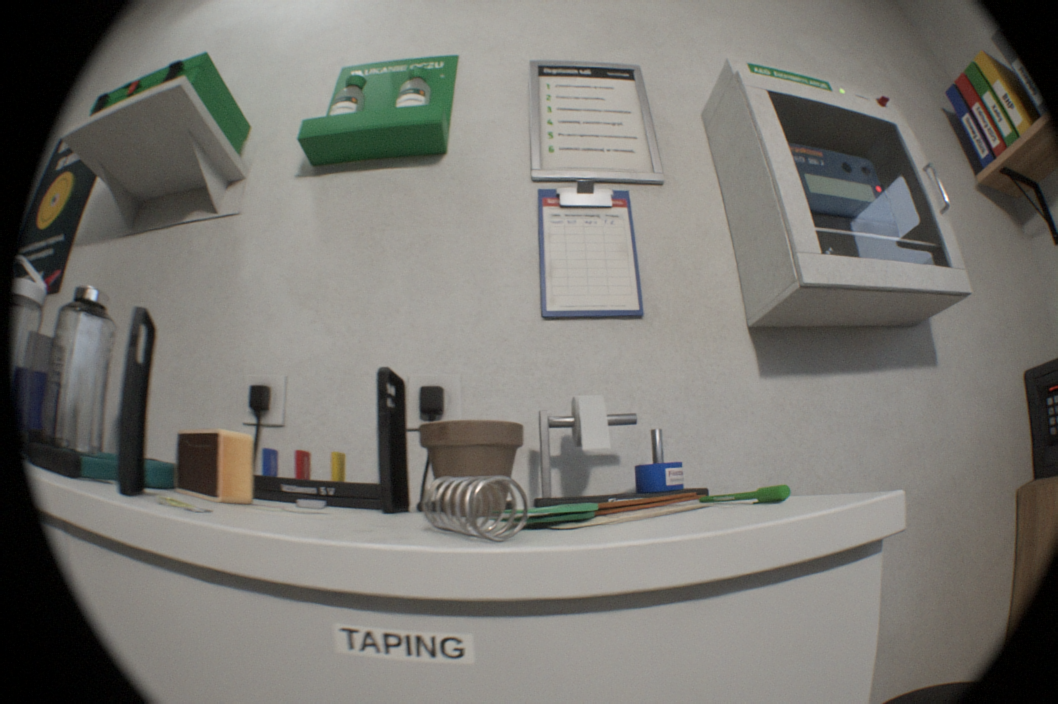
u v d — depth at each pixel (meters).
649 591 0.252
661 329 0.792
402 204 0.829
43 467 0.270
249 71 0.930
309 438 0.701
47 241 0.745
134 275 0.754
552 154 0.872
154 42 0.995
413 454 0.708
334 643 0.228
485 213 0.832
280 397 0.707
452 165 0.859
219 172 0.779
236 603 0.226
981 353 0.837
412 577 0.228
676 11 1.062
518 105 0.912
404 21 0.988
